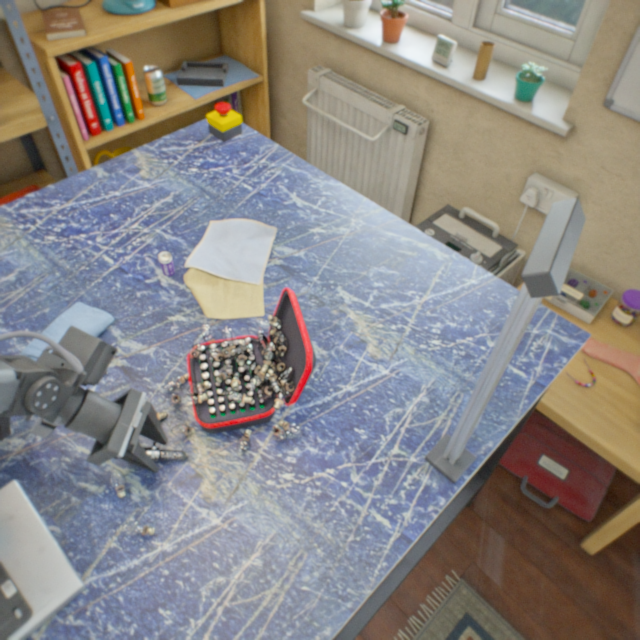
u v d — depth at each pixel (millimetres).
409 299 1085
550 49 1583
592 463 1763
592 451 1807
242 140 1454
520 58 1645
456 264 1157
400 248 1186
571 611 1498
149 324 1022
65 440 859
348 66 1939
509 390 948
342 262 1151
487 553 1594
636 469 1249
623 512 1399
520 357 997
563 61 1561
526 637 1452
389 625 1461
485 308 1075
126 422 739
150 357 972
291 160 1398
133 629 689
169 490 811
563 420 1341
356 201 1292
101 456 725
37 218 1216
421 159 1915
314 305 1067
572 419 1329
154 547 756
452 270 1145
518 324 579
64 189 1289
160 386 932
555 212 524
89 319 993
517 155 1626
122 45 1901
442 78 1634
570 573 1563
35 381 624
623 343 1494
